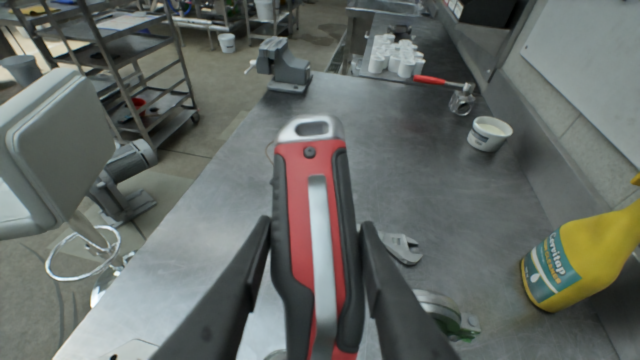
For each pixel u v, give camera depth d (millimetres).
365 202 541
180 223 476
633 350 343
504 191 591
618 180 429
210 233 465
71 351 327
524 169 644
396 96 900
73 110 679
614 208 427
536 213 548
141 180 1781
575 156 525
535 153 615
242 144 655
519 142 684
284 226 92
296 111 786
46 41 3546
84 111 724
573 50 564
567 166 514
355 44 2090
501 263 457
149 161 1476
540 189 577
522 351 359
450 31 1599
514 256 469
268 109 784
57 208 655
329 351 84
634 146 402
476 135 688
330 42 4179
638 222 295
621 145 423
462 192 580
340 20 5242
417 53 1098
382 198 552
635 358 338
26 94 586
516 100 732
